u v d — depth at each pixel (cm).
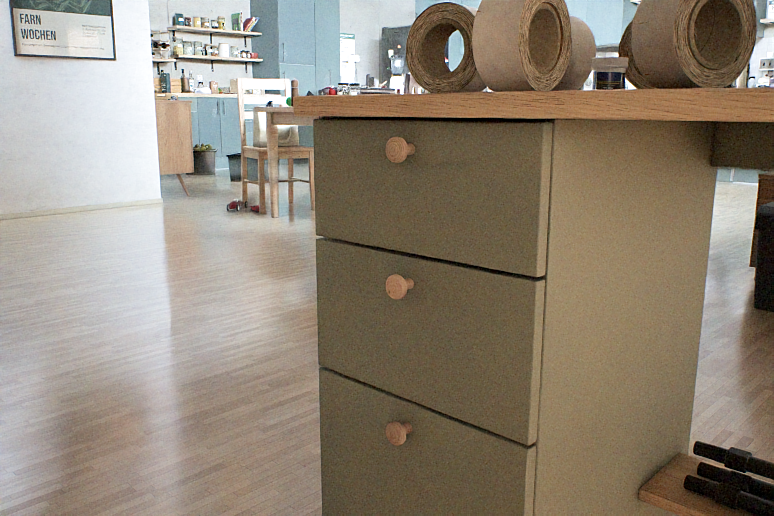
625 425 92.9
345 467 98.0
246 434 155.5
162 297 269.0
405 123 80.1
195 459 144.3
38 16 456.1
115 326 232.9
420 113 75.4
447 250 78.6
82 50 480.2
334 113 85.1
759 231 246.7
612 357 86.6
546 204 70.0
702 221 102.9
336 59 940.2
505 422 76.5
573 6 802.7
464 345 79.0
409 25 1025.8
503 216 72.5
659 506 98.2
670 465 106.6
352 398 94.5
